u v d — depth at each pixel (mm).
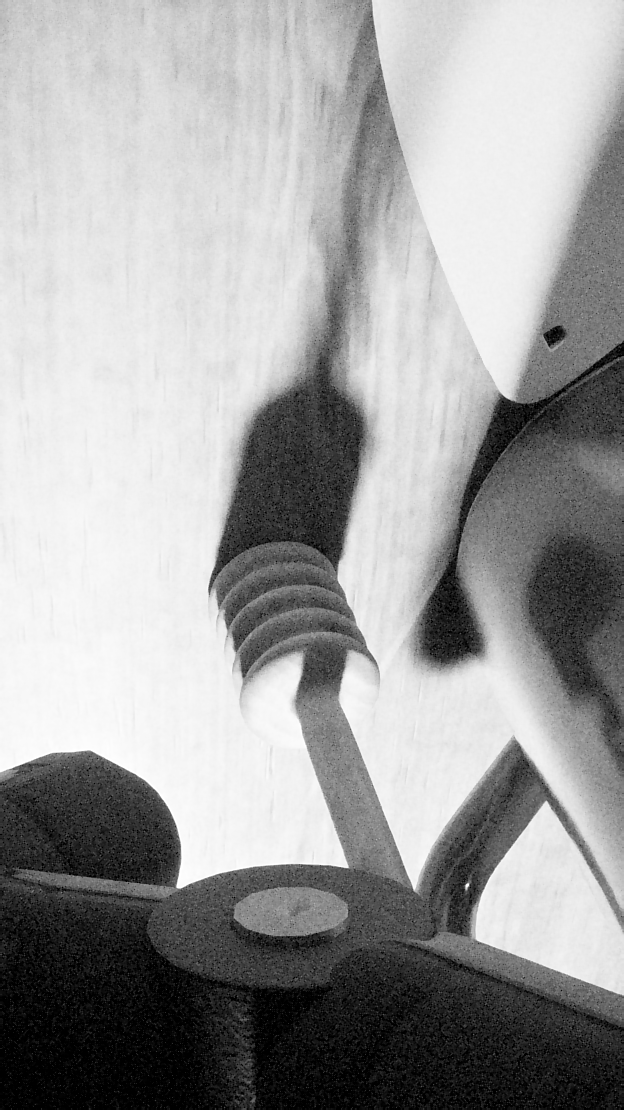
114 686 224
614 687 176
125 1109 75
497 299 198
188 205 181
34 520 203
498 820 226
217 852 252
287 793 248
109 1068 75
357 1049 68
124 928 79
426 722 247
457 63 171
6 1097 78
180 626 221
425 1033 67
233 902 81
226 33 170
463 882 226
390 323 199
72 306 185
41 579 209
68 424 195
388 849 175
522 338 203
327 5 171
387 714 243
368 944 76
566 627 188
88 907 81
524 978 72
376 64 177
